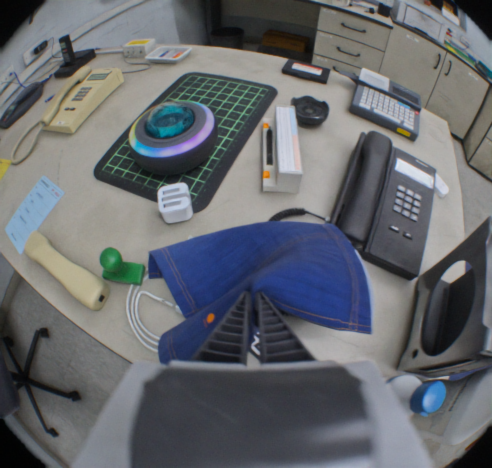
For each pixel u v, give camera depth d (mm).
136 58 666
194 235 391
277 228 353
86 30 863
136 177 435
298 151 407
